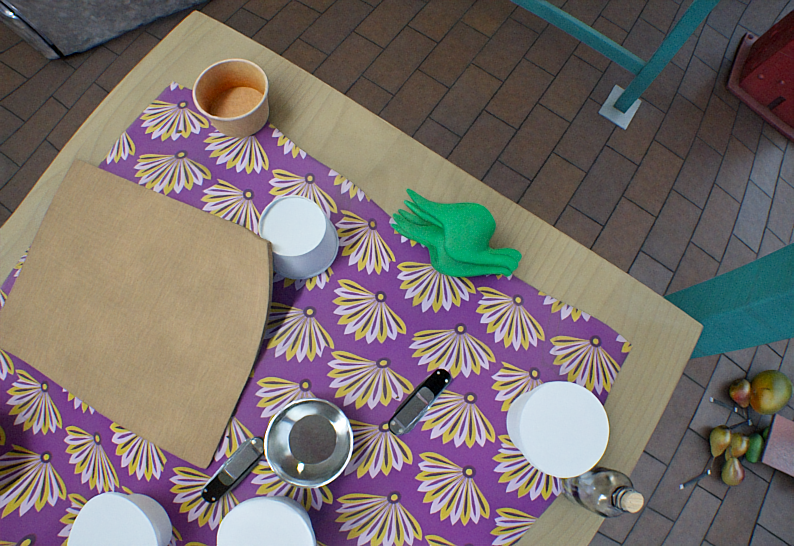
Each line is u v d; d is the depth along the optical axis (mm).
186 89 494
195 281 436
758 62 1445
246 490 398
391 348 439
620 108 1458
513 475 417
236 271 430
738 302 473
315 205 421
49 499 376
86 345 413
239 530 336
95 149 469
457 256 396
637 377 449
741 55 1596
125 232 444
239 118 441
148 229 447
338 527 396
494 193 489
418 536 398
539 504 412
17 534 369
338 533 394
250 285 421
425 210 392
